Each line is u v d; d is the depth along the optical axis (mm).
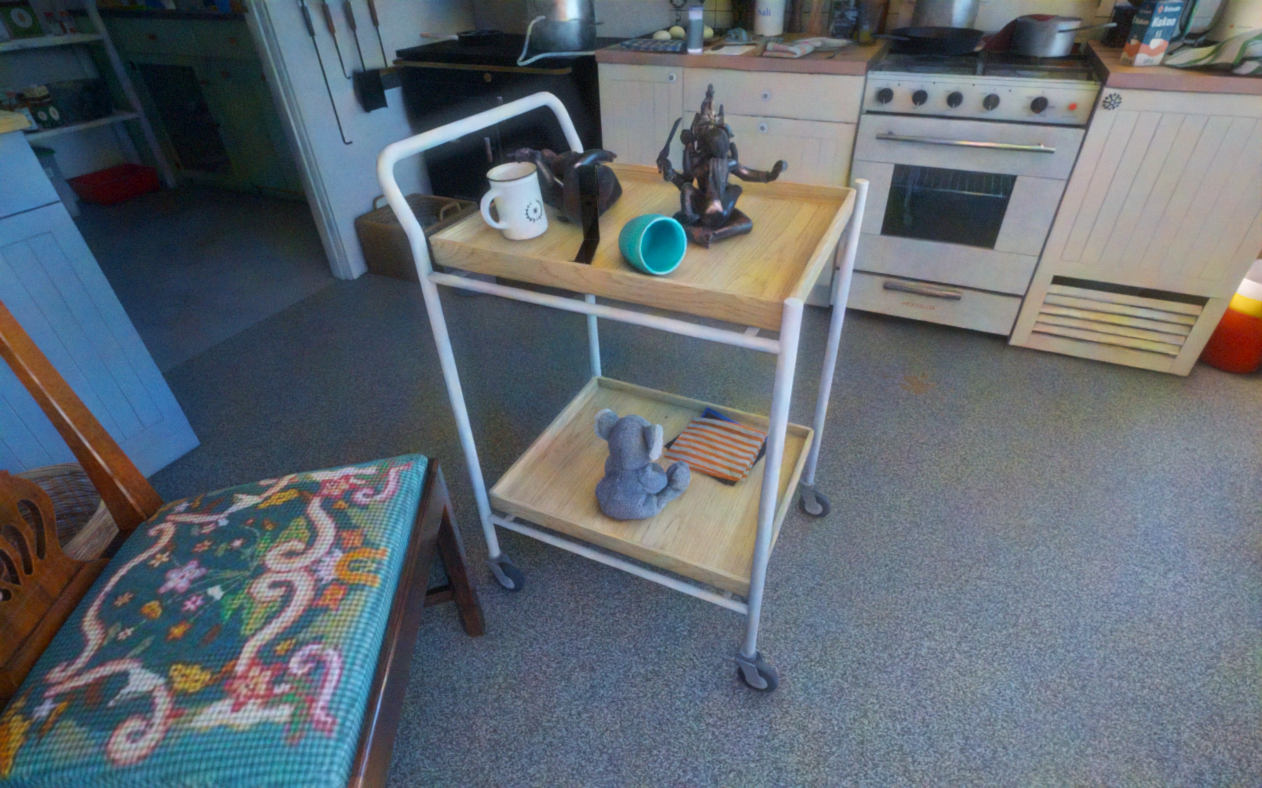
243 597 762
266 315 2414
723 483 1272
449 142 2642
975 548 1429
